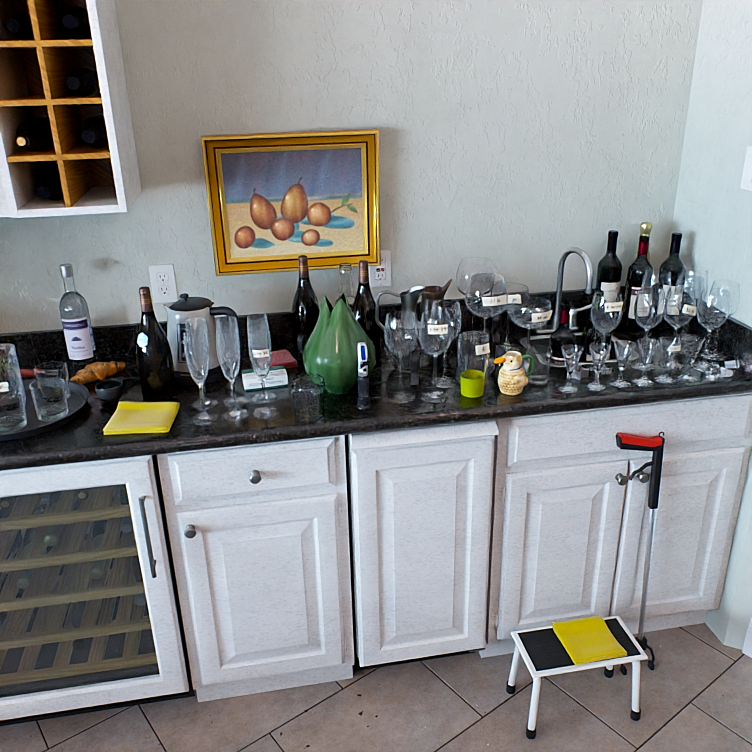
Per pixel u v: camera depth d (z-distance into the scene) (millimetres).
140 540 1835
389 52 2046
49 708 1981
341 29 2002
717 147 2141
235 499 1872
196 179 2083
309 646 2076
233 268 2166
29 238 2063
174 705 2157
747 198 2034
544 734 2038
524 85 2147
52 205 1775
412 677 2236
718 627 2351
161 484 1818
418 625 2094
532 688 1986
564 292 2402
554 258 2372
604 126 2236
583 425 1952
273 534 1912
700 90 2195
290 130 2078
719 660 2272
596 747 1996
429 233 2266
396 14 2013
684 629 2399
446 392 1940
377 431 1821
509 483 1988
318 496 1901
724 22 2062
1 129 1665
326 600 2020
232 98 2019
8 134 1713
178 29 1932
